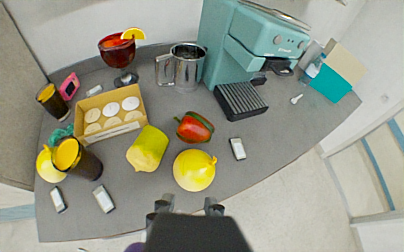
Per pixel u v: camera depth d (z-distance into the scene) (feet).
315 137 1.483
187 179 0.801
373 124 2.566
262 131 1.382
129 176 0.962
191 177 0.797
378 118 2.362
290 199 3.849
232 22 0.825
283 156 1.263
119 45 0.957
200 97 1.489
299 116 1.623
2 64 0.430
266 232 3.236
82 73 1.428
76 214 0.706
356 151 5.666
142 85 1.464
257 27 0.657
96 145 1.030
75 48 1.209
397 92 1.603
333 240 2.986
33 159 0.809
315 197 3.948
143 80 1.508
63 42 1.046
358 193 4.159
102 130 0.960
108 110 1.178
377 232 1.996
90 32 1.166
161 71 1.632
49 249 1.716
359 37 2.203
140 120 1.092
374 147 4.608
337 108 2.021
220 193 1.008
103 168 0.948
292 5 1.682
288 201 3.807
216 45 1.108
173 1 1.299
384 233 1.727
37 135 0.944
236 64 1.276
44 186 0.715
